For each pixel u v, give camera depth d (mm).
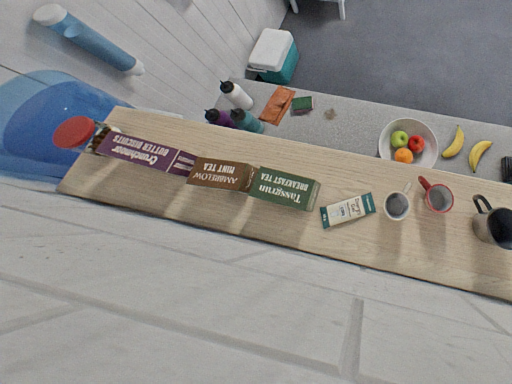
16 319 156
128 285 232
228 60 1935
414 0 2817
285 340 198
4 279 201
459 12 2733
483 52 2489
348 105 1236
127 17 1181
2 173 770
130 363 140
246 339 188
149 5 1271
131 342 157
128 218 526
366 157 675
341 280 413
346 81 2340
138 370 137
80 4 1004
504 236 565
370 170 659
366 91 2291
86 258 272
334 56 2469
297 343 198
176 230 514
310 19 2690
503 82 2333
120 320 177
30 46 888
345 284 395
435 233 593
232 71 2007
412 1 2810
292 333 211
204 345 170
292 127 1184
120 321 175
